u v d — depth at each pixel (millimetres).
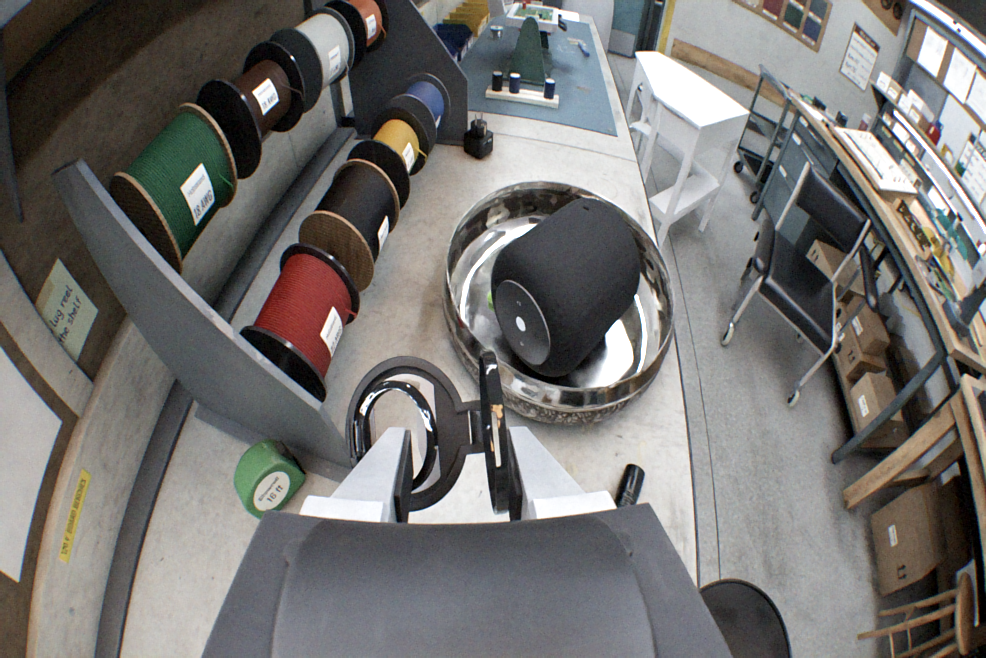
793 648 847
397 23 565
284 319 300
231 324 446
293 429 313
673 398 430
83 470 198
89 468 208
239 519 308
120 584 212
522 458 113
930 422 685
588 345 367
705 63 3157
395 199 460
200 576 262
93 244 167
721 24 2819
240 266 503
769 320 1769
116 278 196
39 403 146
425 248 546
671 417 415
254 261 510
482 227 534
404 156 505
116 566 221
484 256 536
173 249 217
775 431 1384
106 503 230
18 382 113
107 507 231
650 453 389
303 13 561
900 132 1167
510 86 845
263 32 467
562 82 972
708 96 1533
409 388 133
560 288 336
